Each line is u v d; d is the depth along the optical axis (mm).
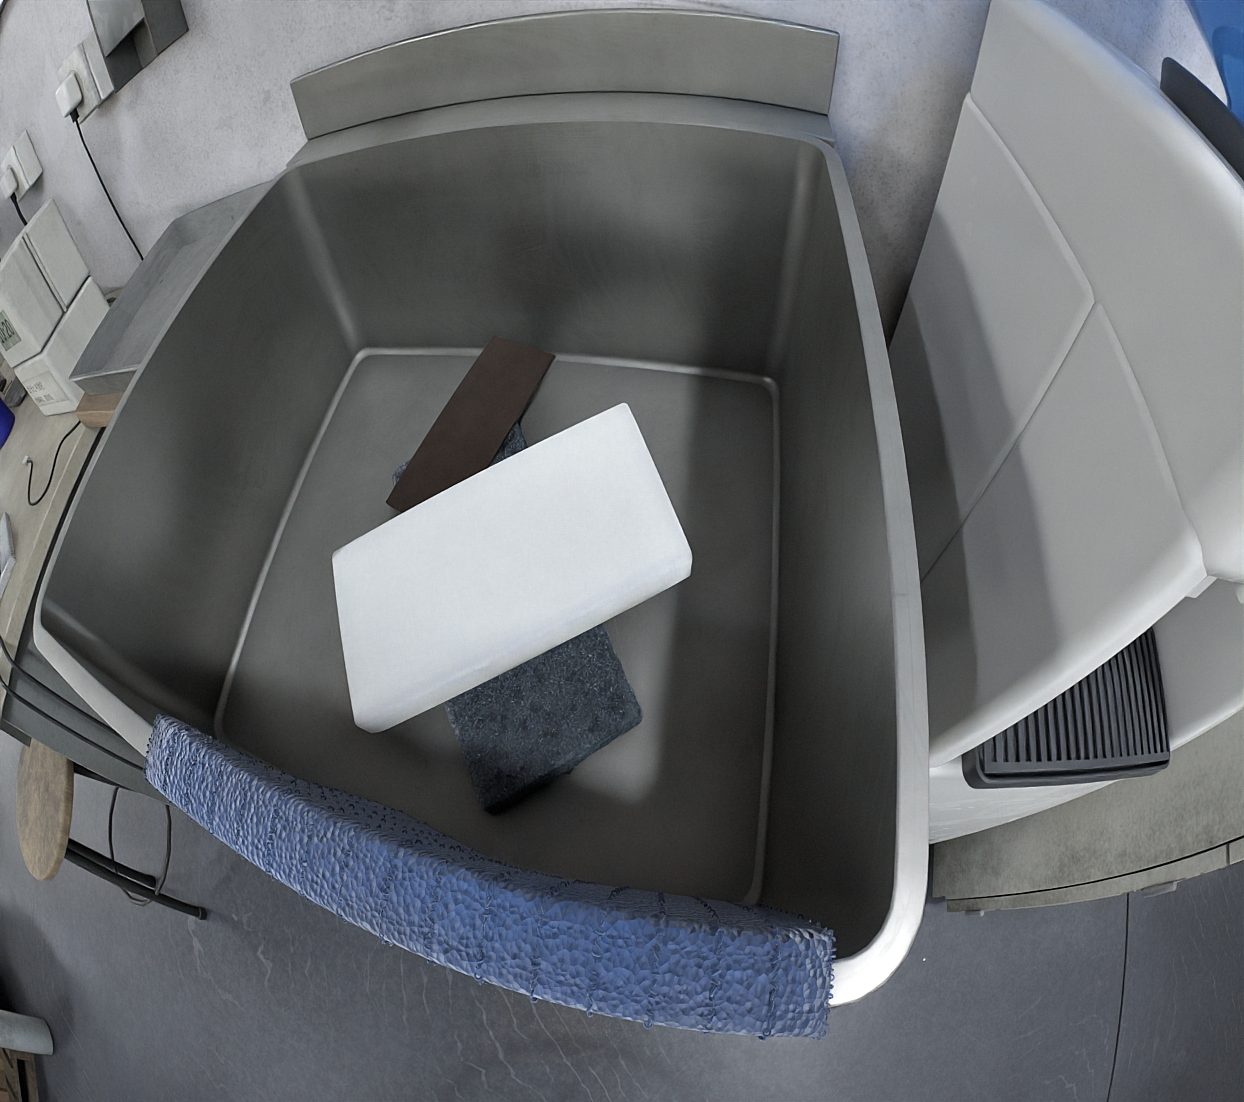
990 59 217
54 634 177
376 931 119
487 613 332
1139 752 265
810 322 343
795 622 320
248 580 395
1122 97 113
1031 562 212
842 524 235
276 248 371
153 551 279
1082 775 269
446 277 450
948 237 314
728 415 469
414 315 490
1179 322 106
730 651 375
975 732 255
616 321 467
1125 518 143
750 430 461
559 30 312
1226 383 85
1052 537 195
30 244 244
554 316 472
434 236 415
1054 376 197
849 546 220
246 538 389
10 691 245
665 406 475
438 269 443
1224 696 208
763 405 473
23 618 285
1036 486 212
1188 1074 387
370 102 358
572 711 331
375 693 315
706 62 319
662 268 416
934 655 316
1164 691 285
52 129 272
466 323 492
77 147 316
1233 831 199
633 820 327
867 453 204
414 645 326
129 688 245
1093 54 126
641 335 475
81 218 411
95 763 397
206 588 341
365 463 463
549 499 360
